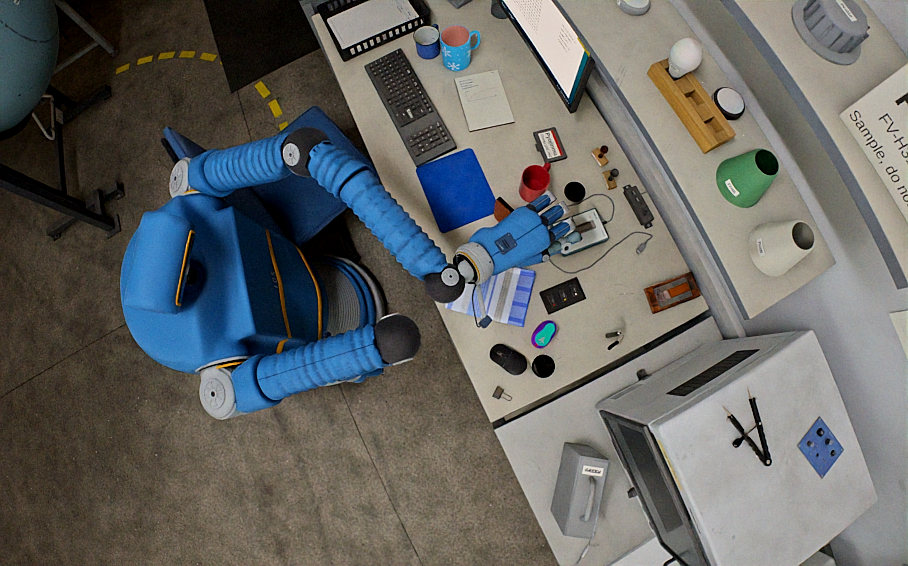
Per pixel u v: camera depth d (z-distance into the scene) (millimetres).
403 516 1811
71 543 1745
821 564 870
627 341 1205
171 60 2268
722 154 752
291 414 1893
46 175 2142
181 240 785
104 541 1756
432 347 1949
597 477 959
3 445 1834
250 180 930
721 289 1130
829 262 713
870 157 393
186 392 1908
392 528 1800
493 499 1824
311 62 2234
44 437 1851
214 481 1831
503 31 1398
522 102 1344
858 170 395
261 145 887
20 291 2005
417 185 1293
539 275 1241
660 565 1071
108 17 2368
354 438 1875
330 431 1880
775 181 743
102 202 2018
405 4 1417
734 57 741
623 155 1310
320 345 917
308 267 1438
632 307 1223
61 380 1911
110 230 2047
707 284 1162
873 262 628
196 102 2202
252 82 2217
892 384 661
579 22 806
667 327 1212
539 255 934
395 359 903
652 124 762
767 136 759
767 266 695
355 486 1835
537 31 1152
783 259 660
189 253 813
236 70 2231
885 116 352
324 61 2233
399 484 1838
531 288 1215
